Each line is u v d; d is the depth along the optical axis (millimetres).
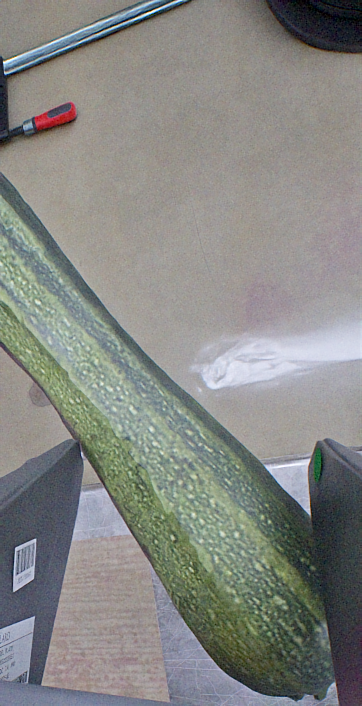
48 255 135
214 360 1171
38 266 134
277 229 1104
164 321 1195
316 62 1051
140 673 382
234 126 1108
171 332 1192
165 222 1171
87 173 1212
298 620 123
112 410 132
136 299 1208
